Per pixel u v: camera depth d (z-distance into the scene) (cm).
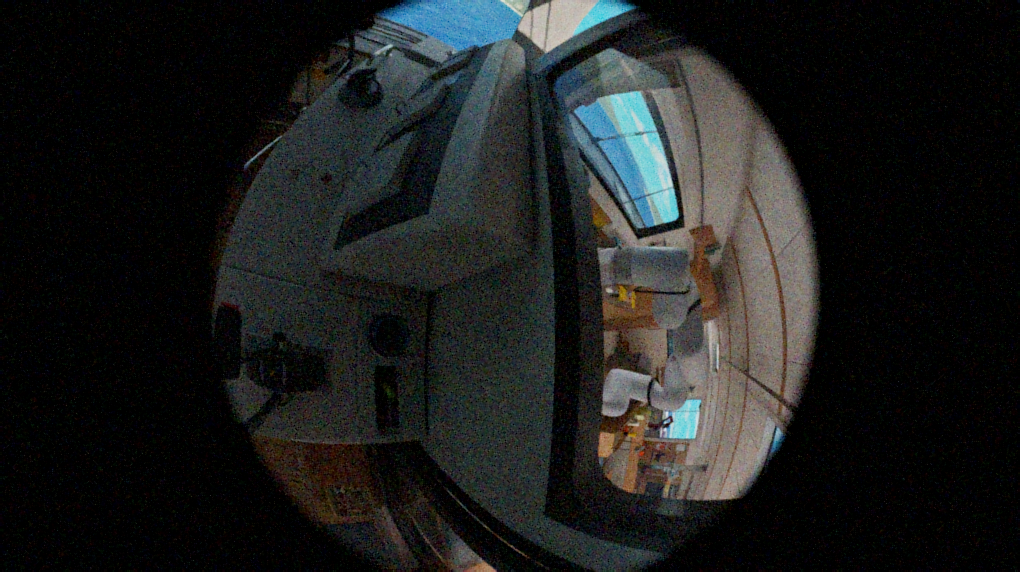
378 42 36.0
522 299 25.6
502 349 26.6
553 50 33.3
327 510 44.4
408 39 47.5
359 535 48.0
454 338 36.2
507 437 22.9
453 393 33.7
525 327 24.4
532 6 43.1
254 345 10.2
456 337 35.7
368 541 49.2
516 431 22.1
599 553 9.0
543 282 23.7
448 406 34.4
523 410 22.1
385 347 39.1
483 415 27.0
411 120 28.6
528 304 24.8
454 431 31.9
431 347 43.3
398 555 56.0
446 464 32.5
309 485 45.7
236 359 5.6
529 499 17.9
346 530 43.9
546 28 59.9
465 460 28.3
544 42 71.4
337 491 54.9
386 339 42.9
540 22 55.5
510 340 25.9
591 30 23.1
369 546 46.5
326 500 47.0
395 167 21.6
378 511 70.4
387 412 30.9
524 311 25.0
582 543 11.0
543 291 23.5
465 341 33.3
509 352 25.6
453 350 35.8
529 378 22.5
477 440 26.9
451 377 35.0
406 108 29.9
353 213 25.8
